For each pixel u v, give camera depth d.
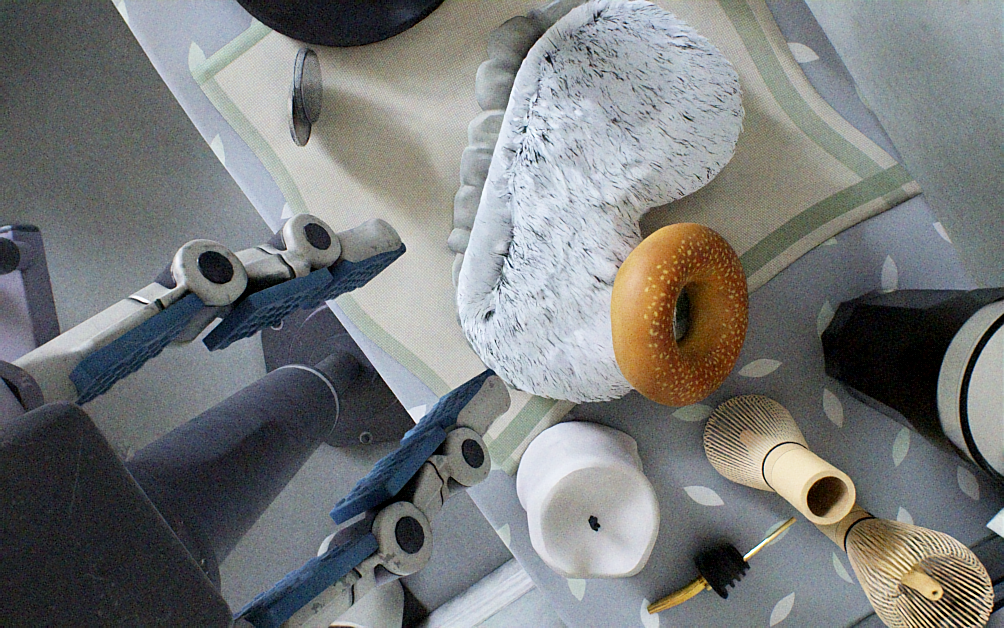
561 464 0.332
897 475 0.409
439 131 0.380
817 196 0.387
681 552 0.412
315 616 0.116
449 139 0.381
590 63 0.342
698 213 0.388
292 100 0.340
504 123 0.357
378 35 0.361
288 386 0.747
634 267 0.326
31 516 0.058
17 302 0.393
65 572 0.057
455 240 0.373
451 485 0.159
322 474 1.315
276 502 1.320
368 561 0.125
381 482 0.140
